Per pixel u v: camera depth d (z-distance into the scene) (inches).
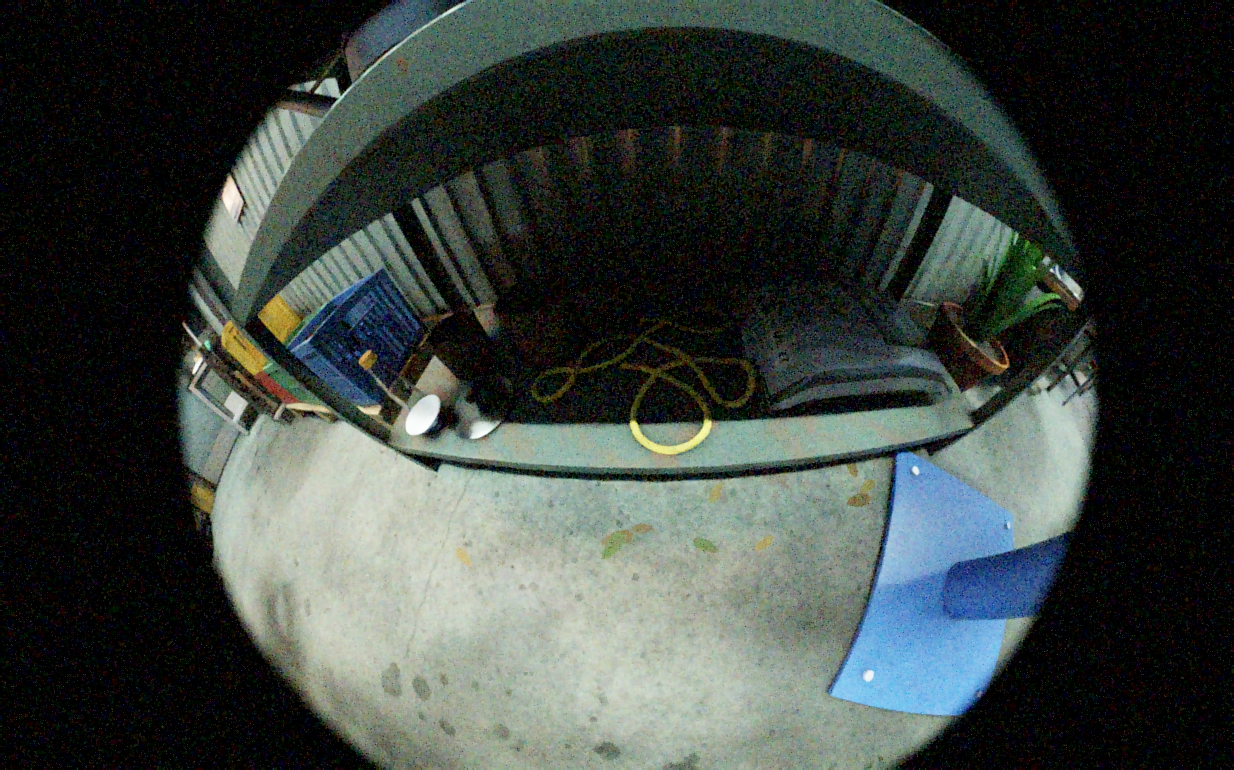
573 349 16.33
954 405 10.32
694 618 10.61
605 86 2.68
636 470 11.81
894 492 12.15
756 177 14.59
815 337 10.86
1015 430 10.49
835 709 4.82
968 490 9.79
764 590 10.97
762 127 8.45
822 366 10.22
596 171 14.85
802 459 10.76
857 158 11.04
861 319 11.04
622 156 14.23
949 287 16.75
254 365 11.81
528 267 22.16
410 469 17.91
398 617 9.61
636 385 14.62
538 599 11.76
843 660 6.87
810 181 13.78
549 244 20.28
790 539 12.56
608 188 16.32
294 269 4.33
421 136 2.15
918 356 9.51
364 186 2.74
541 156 13.81
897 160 5.93
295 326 18.98
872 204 13.66
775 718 5.63
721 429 12.30
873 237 16.09
